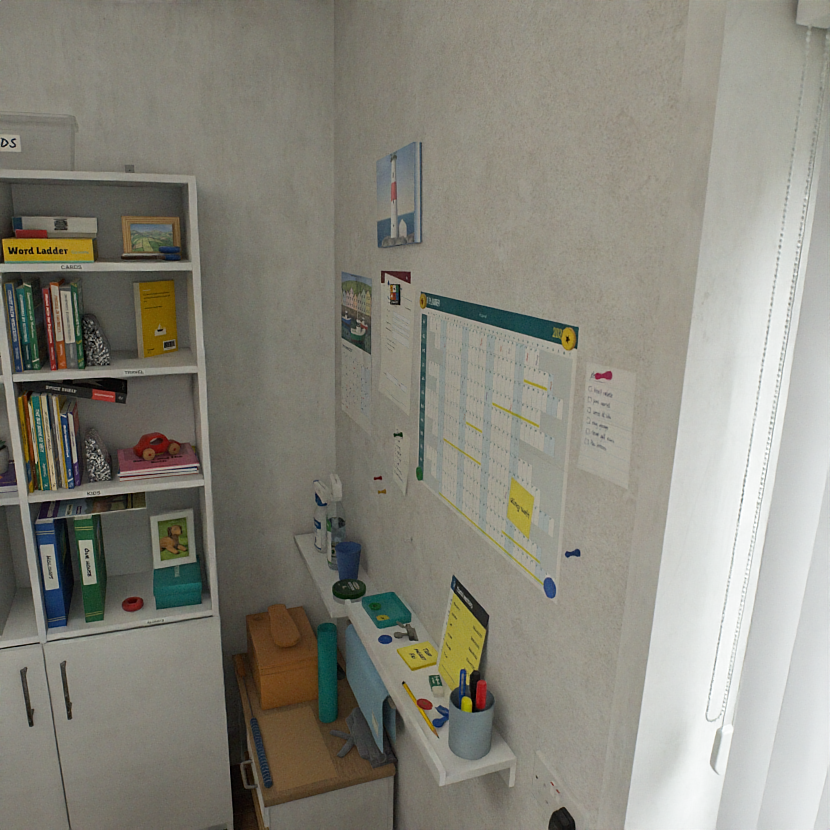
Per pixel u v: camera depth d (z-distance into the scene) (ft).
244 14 6.185
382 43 5.265
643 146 2.639
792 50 2.341
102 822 6.471
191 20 6.051
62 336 5.514
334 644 6.445
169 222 6.020
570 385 3.226
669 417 2.618
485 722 3.919
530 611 3.734
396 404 5.542
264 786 5.848
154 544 6.575
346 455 7.127
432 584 5.086
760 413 2.708
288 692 6.831
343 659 7.626
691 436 2.611
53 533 5.824
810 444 2.396
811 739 2.498
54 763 6.160
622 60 2.711
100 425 6.558
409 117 4.858
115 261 5.633
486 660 4.302
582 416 3.154
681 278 2.505
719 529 2.788
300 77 6.484
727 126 2.325
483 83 3.803
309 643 7.052
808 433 2.385
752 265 2.510
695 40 2.349
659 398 2.663
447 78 4.230
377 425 6.065
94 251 5.541
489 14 3.680
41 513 5.929
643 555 2.817
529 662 3.783
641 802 3.053
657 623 2.798
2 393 6.193
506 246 3.698
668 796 3.109
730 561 2.858
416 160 4.685
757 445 2.745
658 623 2.800
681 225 2.485
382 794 6.137
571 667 3.385
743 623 2.986
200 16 6.067
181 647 6.311
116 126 6.058
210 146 6.365
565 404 3.276
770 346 2.639
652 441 2.718
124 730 6.317
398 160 4.951
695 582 2.816
